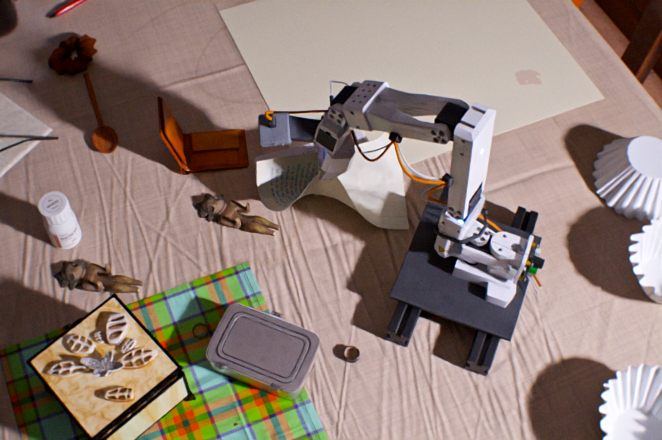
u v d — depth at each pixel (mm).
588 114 1229
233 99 1219
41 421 944
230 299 1041
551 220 1122
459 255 1011
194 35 1288
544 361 1009
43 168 1142
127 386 885
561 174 1165
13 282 1043
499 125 1208
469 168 854
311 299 1046
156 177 1139
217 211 1101
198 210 1112
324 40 1288
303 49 1276
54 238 1049
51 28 1292
